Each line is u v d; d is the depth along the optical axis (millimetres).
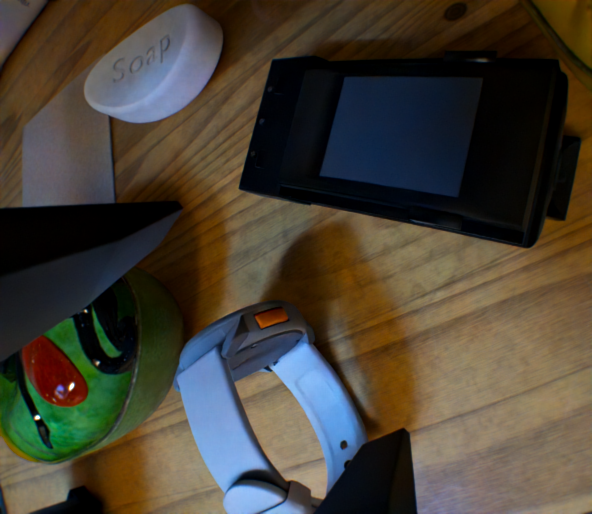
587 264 144
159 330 191
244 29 234
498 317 158
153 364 189
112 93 244
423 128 140
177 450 233
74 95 315
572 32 101
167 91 229
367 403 181
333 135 161
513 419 152
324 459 188
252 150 186
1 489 336
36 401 174
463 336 164
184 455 230
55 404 169
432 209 136
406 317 176
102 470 265
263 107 185
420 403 170
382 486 61
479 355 161
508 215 121
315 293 198
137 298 185
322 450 189
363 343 185
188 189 243
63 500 287
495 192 124
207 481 220
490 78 128
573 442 141
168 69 222
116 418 184
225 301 223
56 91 335
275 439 202
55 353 166
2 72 403
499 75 126
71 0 344
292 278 205
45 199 321
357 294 188
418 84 143
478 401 159
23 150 349
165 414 239
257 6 231
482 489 154
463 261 167
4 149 377
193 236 238
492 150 126
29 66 370
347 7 202
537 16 113
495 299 160
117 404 180
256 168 183
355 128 156
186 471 228
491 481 153
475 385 160
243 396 213
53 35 352
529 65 121
